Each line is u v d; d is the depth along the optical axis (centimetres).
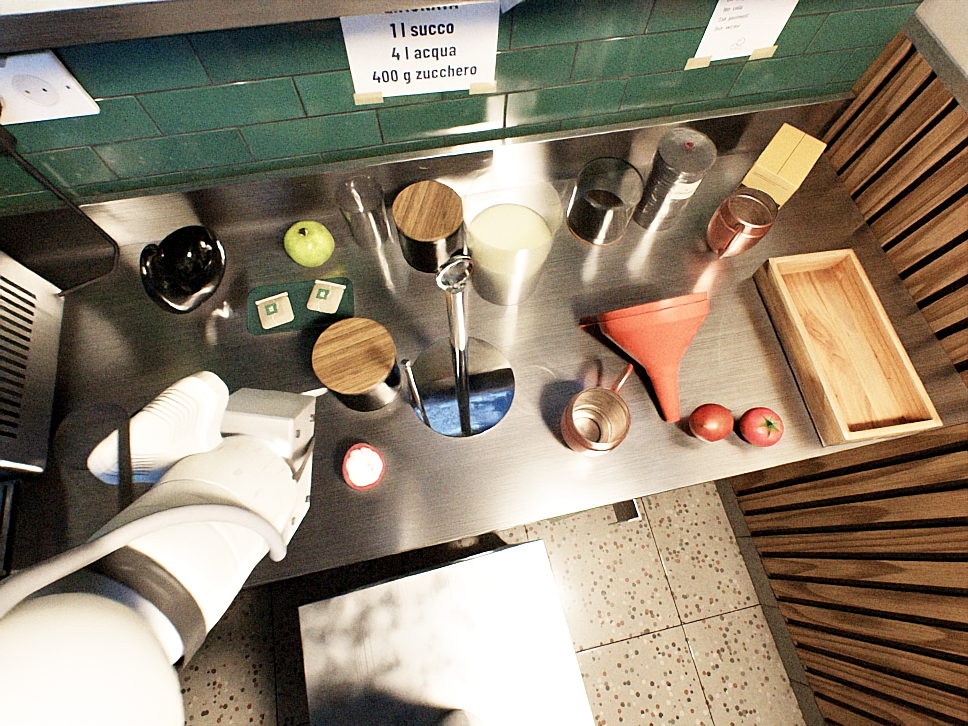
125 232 77.5
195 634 20.2
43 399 66.5
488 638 70.8
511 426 71.0
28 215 70.5
